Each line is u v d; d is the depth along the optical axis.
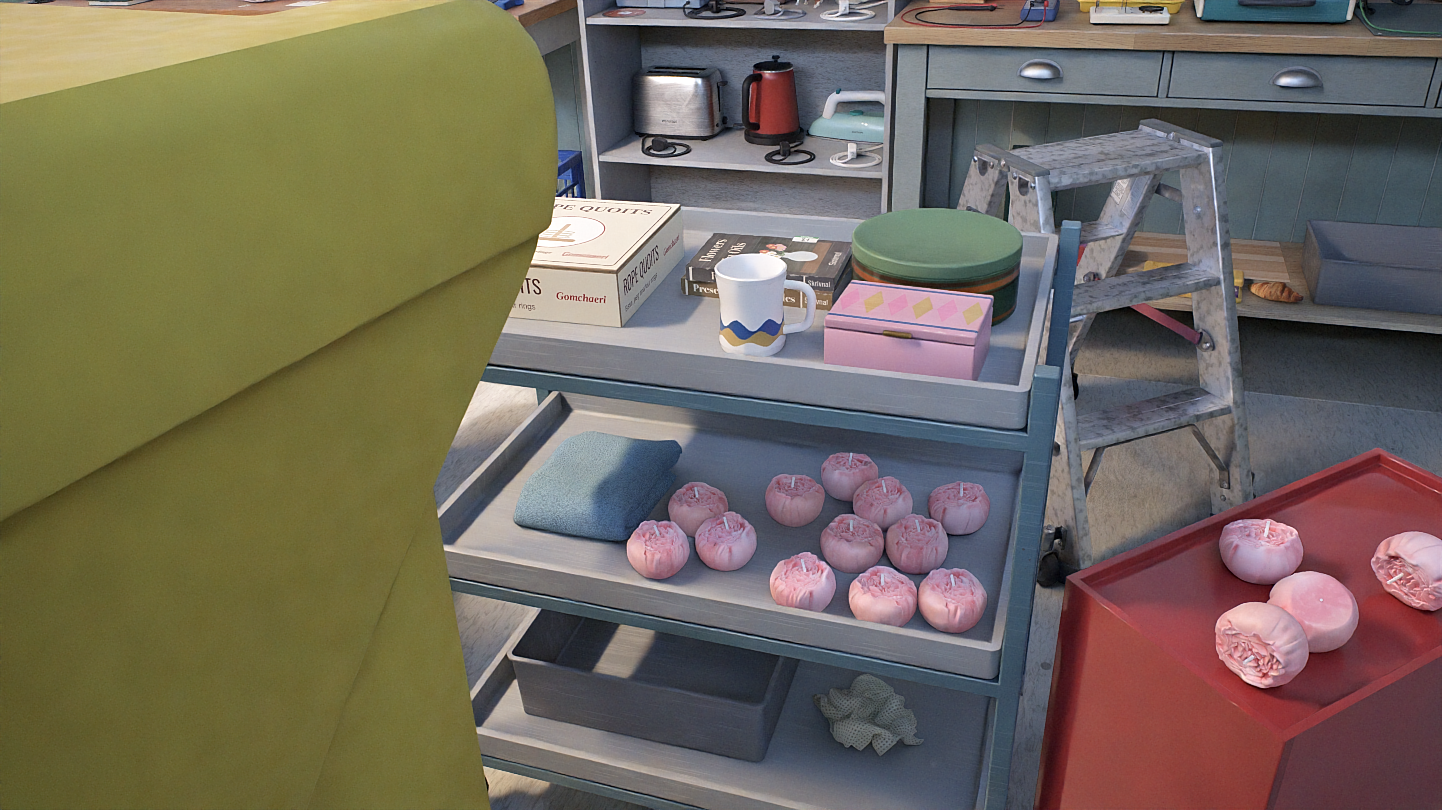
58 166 0.375
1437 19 2.395
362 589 0.580
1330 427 2.655
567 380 1.243
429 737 0.691
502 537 1.520
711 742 1.582
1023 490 1.124
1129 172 2.053
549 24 3.184
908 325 1.135
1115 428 2.121
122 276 0.404
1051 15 2.541
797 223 1.542
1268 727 0.999
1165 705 1.111
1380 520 1.292
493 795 1.761
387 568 0.596
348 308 0.512
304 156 0.471
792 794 1.526
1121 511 2.382
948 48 2.584
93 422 0.404
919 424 1.126
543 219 0.642
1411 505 1.316
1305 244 2.879
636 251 1.341
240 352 0.459
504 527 1.541
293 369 0.509
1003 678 1.247
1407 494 1.336
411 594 0.648
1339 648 1.105
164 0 3.389
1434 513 1.300
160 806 0.485
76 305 0.390
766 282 1.193
